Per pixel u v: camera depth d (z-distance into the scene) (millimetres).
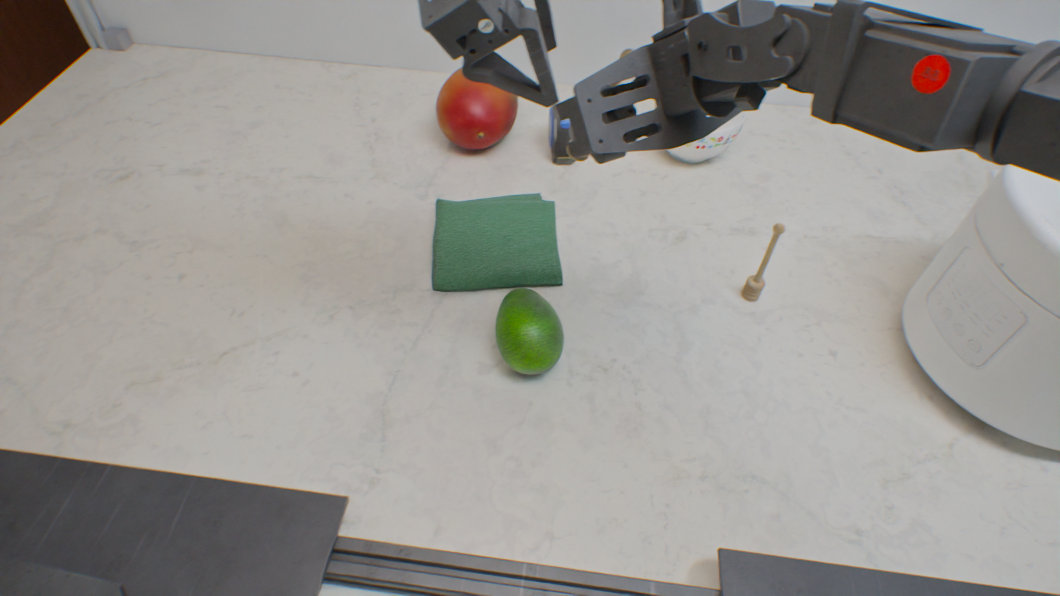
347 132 902
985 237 544
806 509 558
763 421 614
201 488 517
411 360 649
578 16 919
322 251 747
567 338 673
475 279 707
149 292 698
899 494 569
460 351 658
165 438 584
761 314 703
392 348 658
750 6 337
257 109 933
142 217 776
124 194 802
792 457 590
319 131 902
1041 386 532
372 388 626
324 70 1009
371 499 552
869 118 249
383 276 724
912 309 648
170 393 615
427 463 576
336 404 613
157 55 1024
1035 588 519
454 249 737
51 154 850
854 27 244
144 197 800
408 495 555
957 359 585
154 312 680
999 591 482
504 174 851
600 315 695
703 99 366
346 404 613
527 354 596
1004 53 230
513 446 589
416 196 816
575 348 665
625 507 554
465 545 529
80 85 961
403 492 557
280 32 998
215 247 746
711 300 715
